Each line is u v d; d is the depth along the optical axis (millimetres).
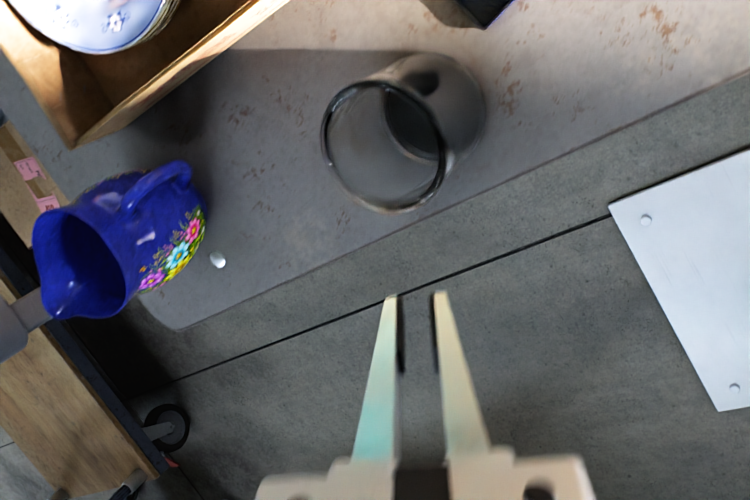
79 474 2109
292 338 1734
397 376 205
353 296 1572
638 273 1238
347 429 1812
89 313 537
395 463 160
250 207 572
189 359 1973
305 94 495
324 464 1930
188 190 566
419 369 1592
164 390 2109
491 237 1337
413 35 438
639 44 382
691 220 1138
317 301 1631
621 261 1241
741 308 1173
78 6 507
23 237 1271
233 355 1874
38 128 643
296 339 1729
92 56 563
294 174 535
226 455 2131
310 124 505
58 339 1823
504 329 1429
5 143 1158
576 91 410
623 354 1333
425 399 1630
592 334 1342
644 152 1131
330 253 558
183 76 509
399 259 1462
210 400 2026
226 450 2118
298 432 1912
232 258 612
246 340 1818
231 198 577
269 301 1705
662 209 1151
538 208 1263
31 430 2108
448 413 176
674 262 1186
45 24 519
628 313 1286
